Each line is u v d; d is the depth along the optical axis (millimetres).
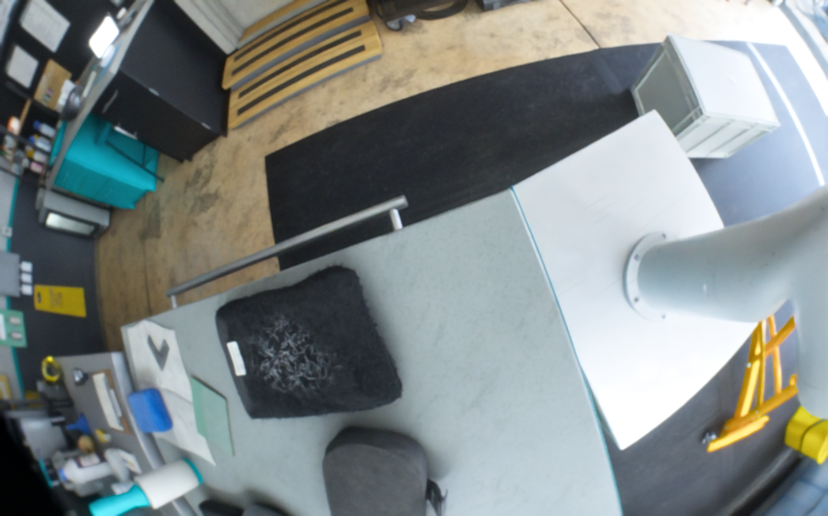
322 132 1305
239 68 1298
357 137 1278
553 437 195
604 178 362
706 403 802
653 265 284
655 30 1344
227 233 1223
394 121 1282
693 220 334
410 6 1226
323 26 1294
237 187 1285
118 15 538
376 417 212
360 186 1214
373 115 1301
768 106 720
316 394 191
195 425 205
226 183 1301
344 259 253
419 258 248
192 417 208
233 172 1313
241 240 1205
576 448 188
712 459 675
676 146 364
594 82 1259
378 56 1380
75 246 1026
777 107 1144
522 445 196
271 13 1388
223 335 212
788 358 738
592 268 335
